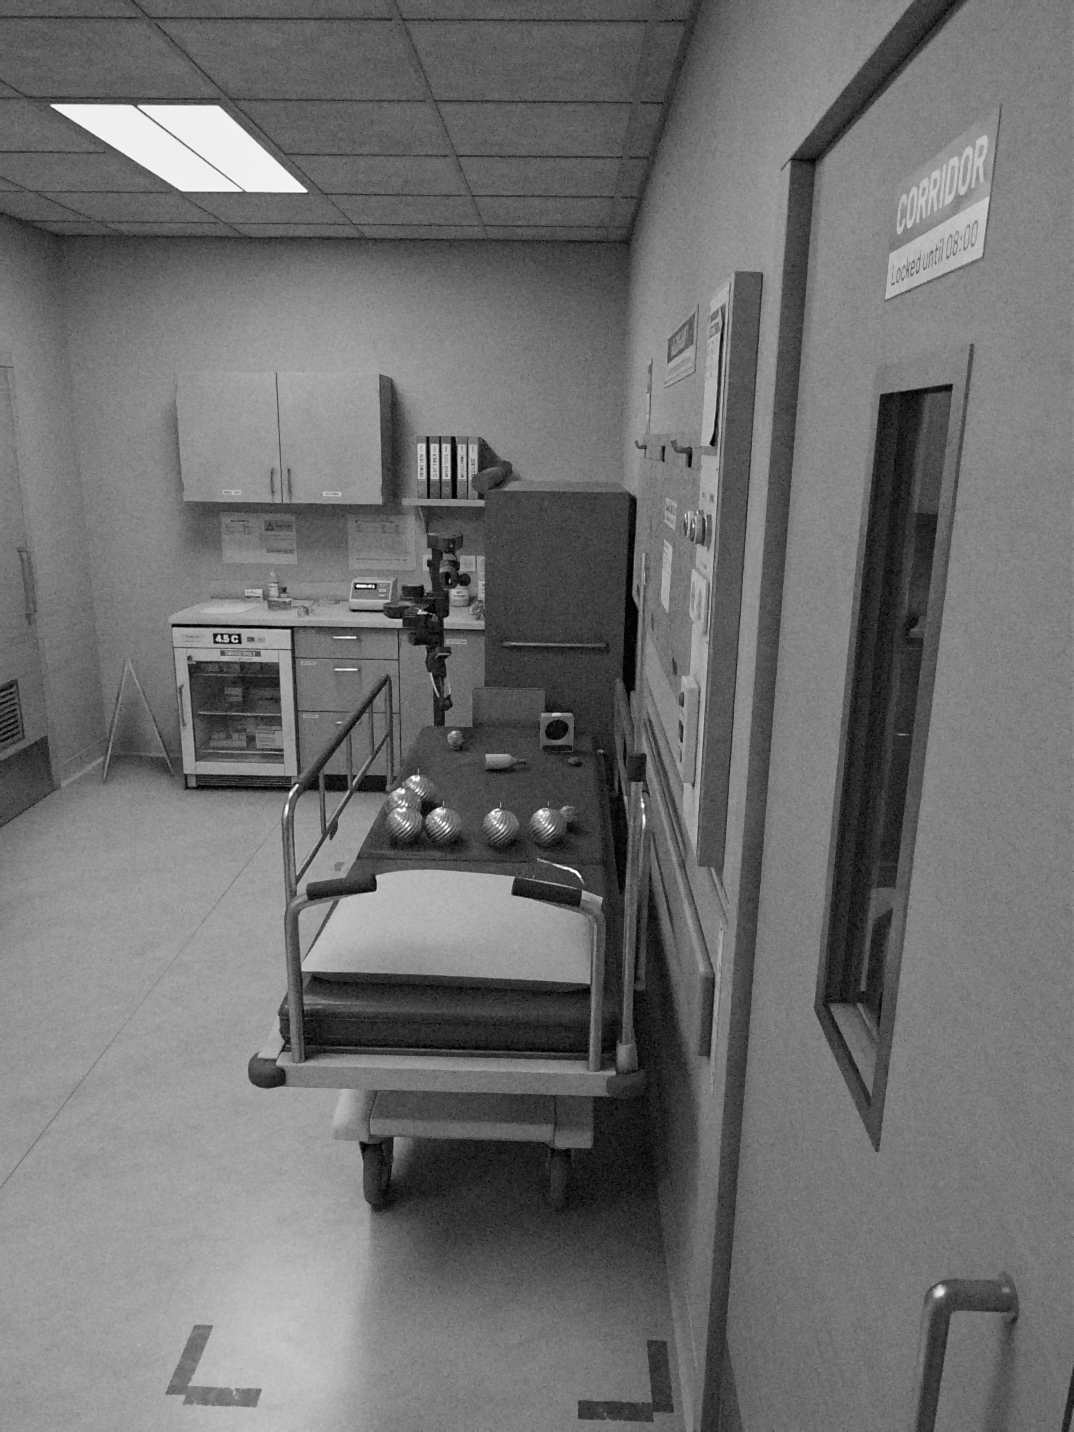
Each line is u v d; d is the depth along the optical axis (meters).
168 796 5.160
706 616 1.646
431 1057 1.895
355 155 3.587
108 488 5.453
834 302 1.159
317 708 5.116
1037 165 0.659
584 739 3.610
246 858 4.417
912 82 0.907
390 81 2.847
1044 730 0.633
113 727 5.301
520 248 5.092
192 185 4.068
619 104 2.999
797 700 1.300
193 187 4.100
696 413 2.232
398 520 5.451
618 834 4.734
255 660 5.031
